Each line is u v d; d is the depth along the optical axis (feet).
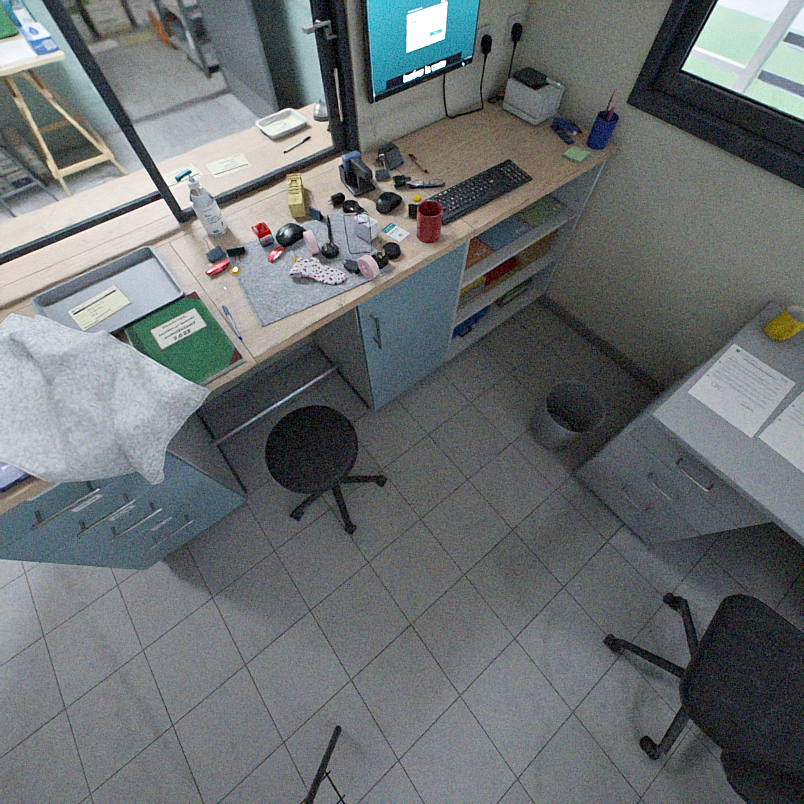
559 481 5.888
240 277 3.792
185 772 4.340
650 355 6.256
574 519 5.622
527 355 6.986
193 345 3.335
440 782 4.290
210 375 3.190
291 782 4.296
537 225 5.616
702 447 3.608
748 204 4.185
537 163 4.684
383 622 5.018
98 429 2.958
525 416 6.409
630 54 4.266
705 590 5.179
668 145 4.459
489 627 4.987
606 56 4.451
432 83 4.726
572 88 4.931
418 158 4.744
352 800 4.224
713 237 4.620
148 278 3.796
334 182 4.525
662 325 5.790
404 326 4.790
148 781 4.306
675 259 5.107
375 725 4.526
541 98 4.771
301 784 4.288
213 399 6.288
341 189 4.462
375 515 5.660
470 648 4.880
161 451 3.350
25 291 3.734
